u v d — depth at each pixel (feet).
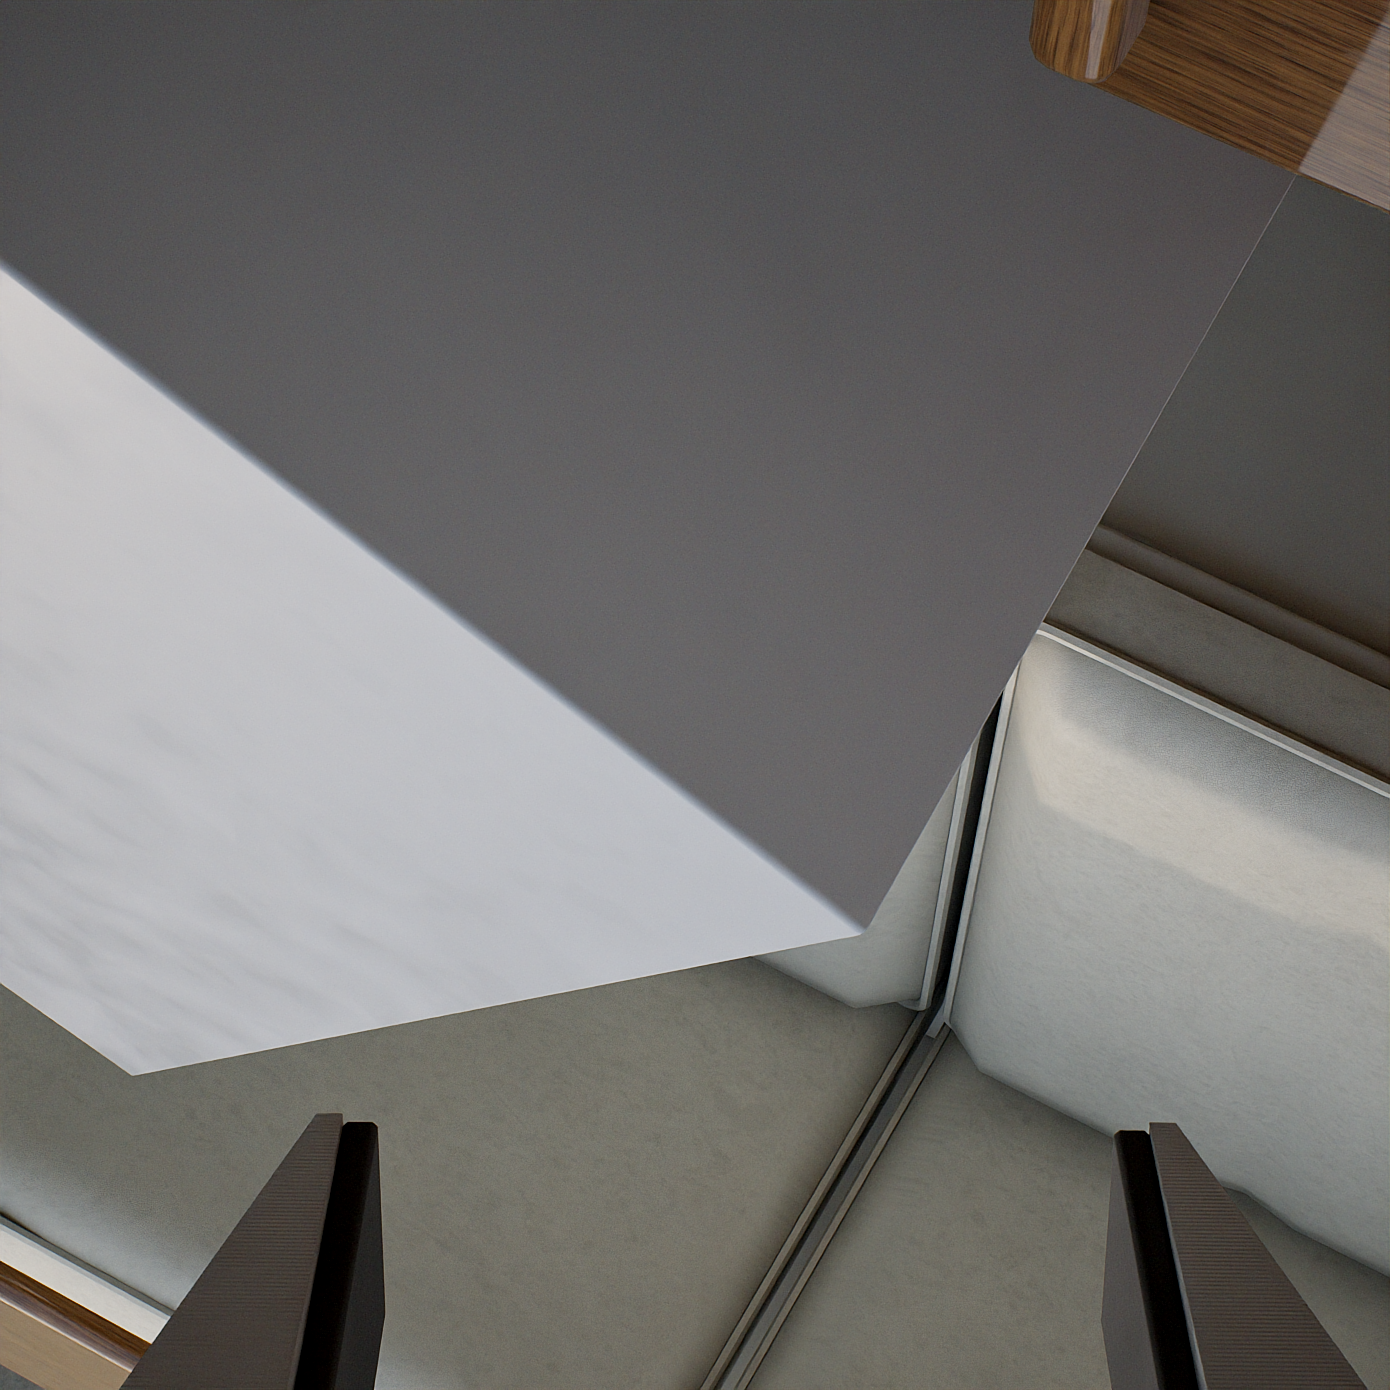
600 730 2.283
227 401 2.199
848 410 2.403
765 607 2.350
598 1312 5.898
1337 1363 0.581
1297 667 4.831
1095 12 2.024
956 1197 6.056
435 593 2.243
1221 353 5.122
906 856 2.369
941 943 6.002
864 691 2.374
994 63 2.503
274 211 2.233
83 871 3.169
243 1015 3.302
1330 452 5.048
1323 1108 5.563
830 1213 6.666
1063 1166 6.102
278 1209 0.625
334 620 2.354
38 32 2.180
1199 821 4.910
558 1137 6.071
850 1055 6.228
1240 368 5.110
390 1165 6.033
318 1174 0.636
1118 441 2.500
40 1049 6.105
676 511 2.331
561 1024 6.200
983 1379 5.878
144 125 2.203
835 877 2.342
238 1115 6.056
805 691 2.353
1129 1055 5.757
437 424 2.262
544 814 2.459
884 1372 5.873
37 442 2.357
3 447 2.396
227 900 3.018
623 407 2.325
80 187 2.177
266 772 2.685
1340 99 2.095
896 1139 6.190
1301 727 4.791
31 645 2.715
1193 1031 5.542
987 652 2.423
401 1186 6.020
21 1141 6.021
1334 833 4.784
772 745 2.336
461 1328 5.867
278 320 2.223
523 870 2.577
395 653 2.348
